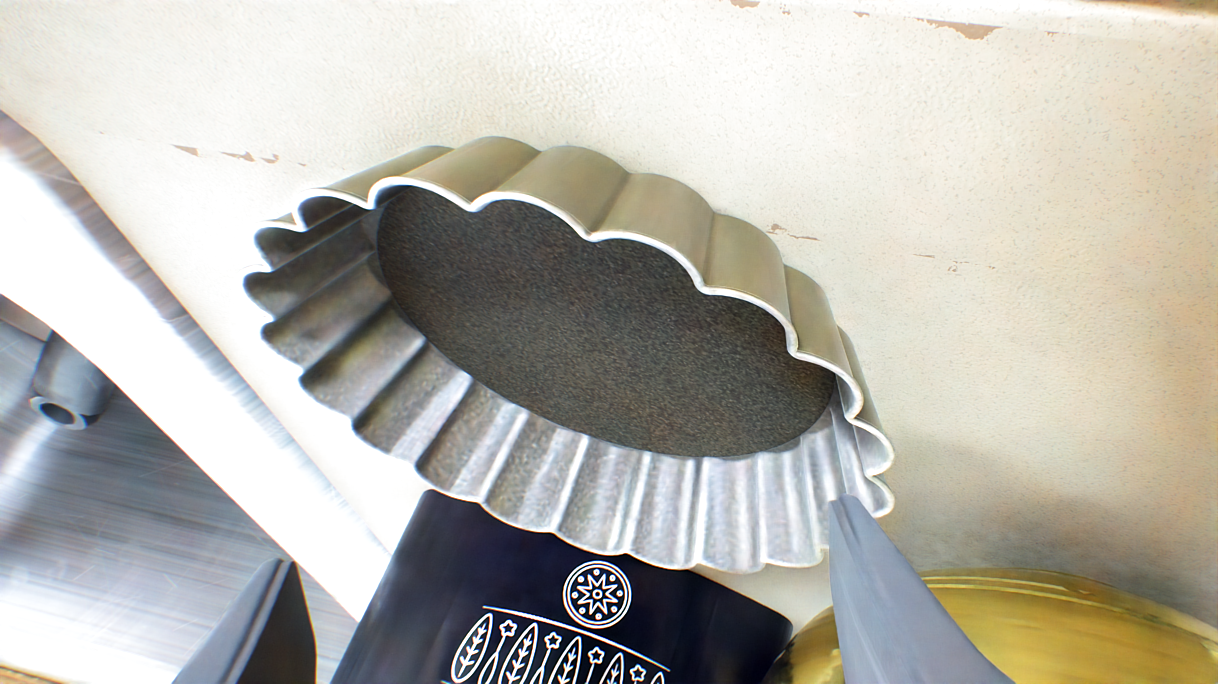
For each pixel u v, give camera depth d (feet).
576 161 0.441
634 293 0.530
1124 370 0.488
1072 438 0.543
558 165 0.434
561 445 0.675
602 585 0.789
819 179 0.439
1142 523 0.592
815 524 0.584
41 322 1.822
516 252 0.528
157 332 0.691
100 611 1.796
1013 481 0.592
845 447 0.557
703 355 0.559
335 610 1.758
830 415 0.580
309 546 0.994
